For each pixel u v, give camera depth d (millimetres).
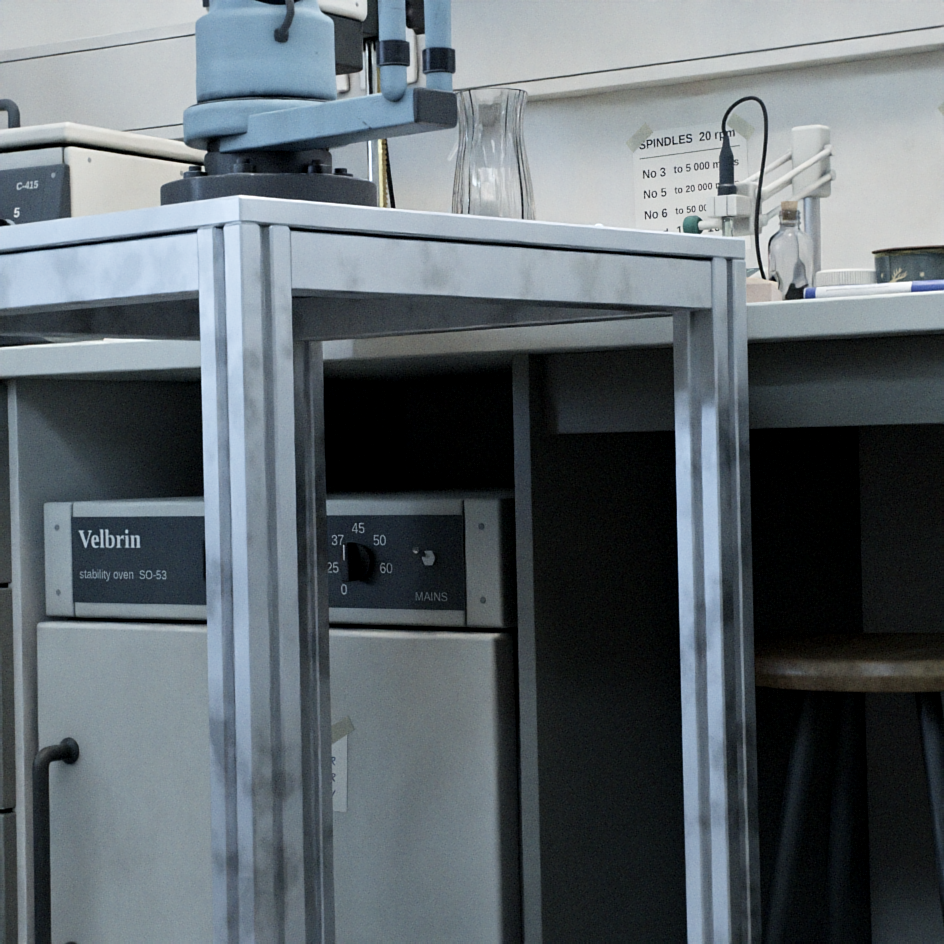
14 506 2371
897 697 2563
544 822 2037
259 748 1384
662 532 2217
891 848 2571
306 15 1688
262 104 1666
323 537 2049
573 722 2079
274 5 1687
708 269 1708
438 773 2088
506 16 2832
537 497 2035
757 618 2376
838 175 2644
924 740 2085
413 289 1485
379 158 2721
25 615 2374
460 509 2088
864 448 2578
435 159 2949
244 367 1379
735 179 2714
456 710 2076
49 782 2352
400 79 1556
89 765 2321
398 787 2113
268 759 1389
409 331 1927
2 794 2363
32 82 3268
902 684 2018
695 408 1732
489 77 2848
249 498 1380
